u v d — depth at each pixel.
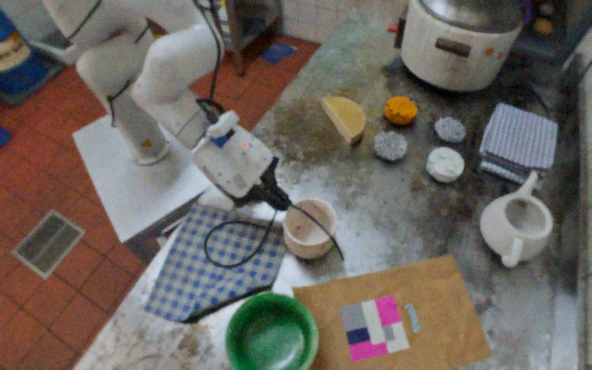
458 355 0.508
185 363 0.514
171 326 0.548
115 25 0.615
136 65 0.670
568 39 0.933
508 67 0.925
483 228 0.602
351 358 0.514
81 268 1.518
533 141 0.676
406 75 0.901
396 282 0.583
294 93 0.865
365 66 0.925
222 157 0.525
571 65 0.882
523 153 0.667
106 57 0.631
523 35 1.059
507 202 0.582
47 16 2.567
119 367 0.508
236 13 2.368
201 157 0.515
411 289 0.575
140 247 0.801
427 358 0.508
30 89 2.290
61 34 2.649
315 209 0.614
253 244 0.633
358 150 0.755
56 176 1.838
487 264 0.595
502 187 0.690
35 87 2.265
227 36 2.119
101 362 0.512
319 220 0.640
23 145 1.988
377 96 0.854
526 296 0.557
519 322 0.533
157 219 0.768
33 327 1.358
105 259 1.545
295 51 2.418
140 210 0.782
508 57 0.953
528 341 0.515
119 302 1.427
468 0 0.705
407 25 0.825
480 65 0.754
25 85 2.255
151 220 0.766
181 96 0.500
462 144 0.760
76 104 2.190
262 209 0.676
